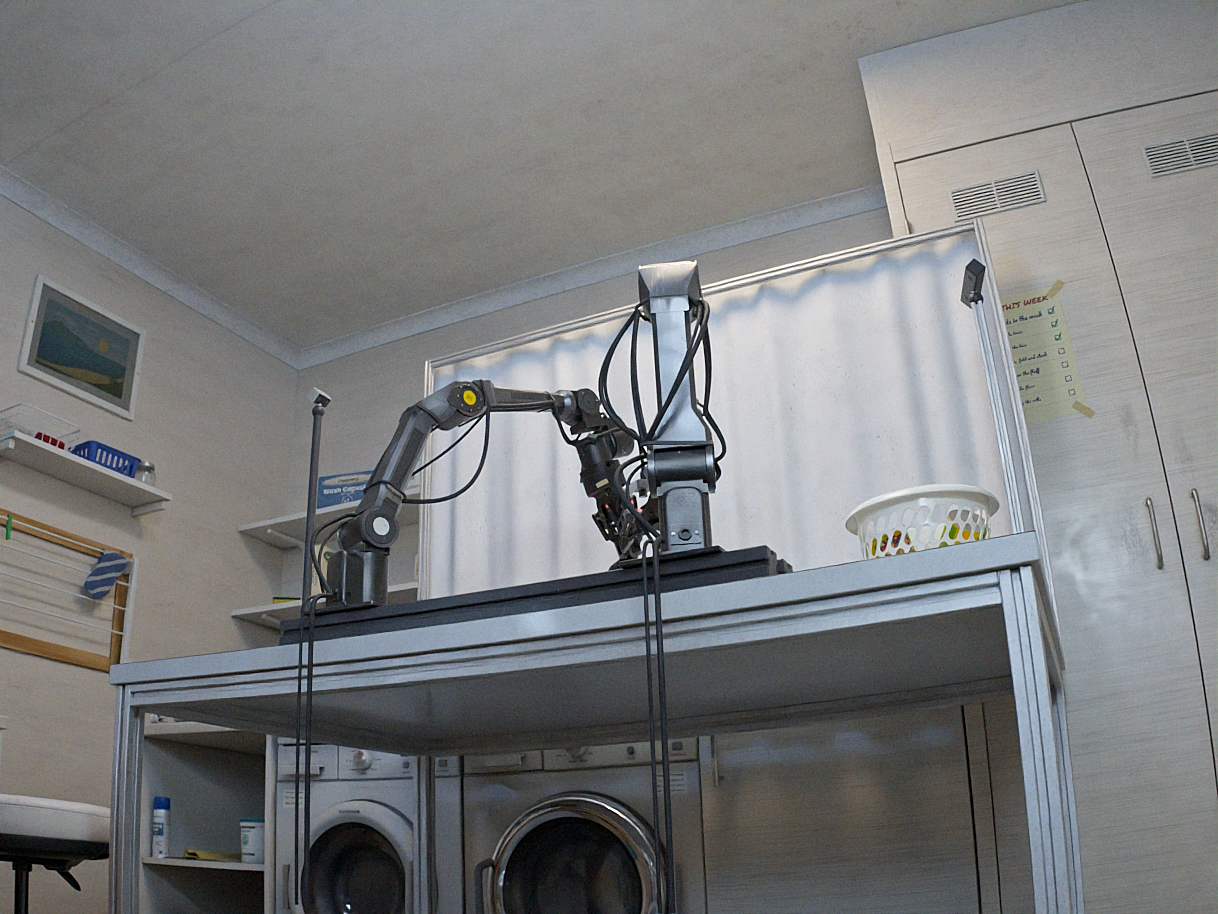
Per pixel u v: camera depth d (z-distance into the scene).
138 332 3.204
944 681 1.800
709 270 3.299
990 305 2.102
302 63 2.478
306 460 3.804
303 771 2.581
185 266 3.322
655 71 2.591
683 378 1.274
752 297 2.362
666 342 1.348
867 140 2.872
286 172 2.898
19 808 1.585
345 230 3.201
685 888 2.101
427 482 2.555
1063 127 2.227
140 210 3.002
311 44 2.417
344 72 2.525
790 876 1.985
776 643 1.171
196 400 3.433
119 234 3.110
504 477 2.502
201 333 3.507
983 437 2.026
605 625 1.229
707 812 2.102
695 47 2.509
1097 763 1.802
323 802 2.561
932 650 1.490
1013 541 1.051
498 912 2.212
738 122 2.794
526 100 2.678
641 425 1.318
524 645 1.279
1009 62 2.348
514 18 2.388
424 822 2.225
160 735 2.871
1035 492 1.906
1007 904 1.789
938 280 2.176
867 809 1.965
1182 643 1.798
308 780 1.283
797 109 2.743
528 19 2.394
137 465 2.933
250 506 3.594
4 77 2.369
